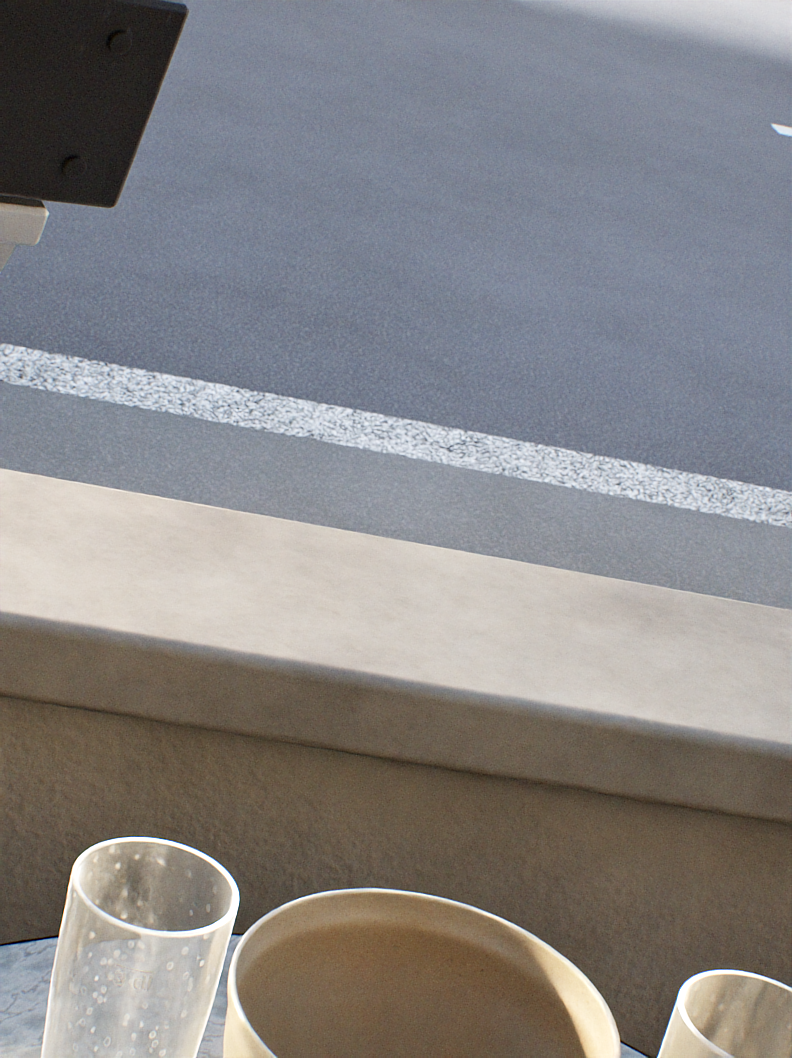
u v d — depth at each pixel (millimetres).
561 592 1318
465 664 1202
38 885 1225
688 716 1206
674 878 1253
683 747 1194
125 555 1229
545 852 1239
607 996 1283
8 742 1186
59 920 1235
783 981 1288
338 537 1317
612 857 1244
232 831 1219
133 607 1174
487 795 1221
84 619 1149
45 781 1198
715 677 1259
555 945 1266
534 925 1259
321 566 1275
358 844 1228
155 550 1244
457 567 1317
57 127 560
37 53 543
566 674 1219
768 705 1242
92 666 1148
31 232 583
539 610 1288
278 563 1265
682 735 1192
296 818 1219
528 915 1256
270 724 1170
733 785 1206
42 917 1234
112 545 1237
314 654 1172
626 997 1285
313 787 1211
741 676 1269
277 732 1172
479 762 1189
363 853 1231
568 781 1198
